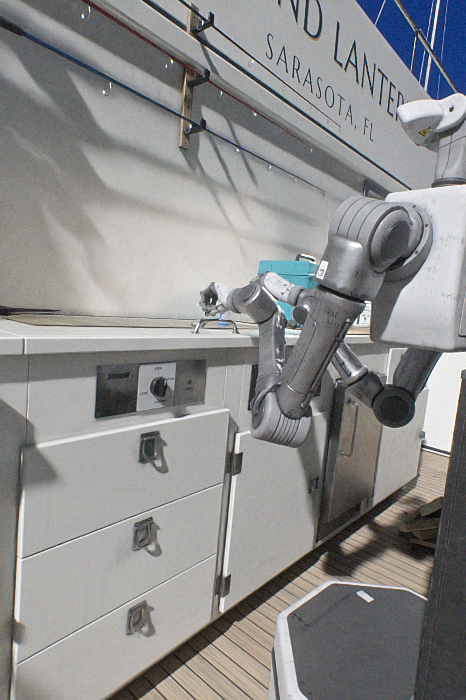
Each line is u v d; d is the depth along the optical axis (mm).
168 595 1075
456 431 766
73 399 824
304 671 905
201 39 1609
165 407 1001
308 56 2116
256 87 1821
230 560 1249
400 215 687
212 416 1098
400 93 2932
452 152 851
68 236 1342
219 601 1265
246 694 1138
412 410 1095
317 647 971
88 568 884
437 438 3257
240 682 1169
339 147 2371
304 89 2122
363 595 1161
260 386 946
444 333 756
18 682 807
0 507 752
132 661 1017
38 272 1290
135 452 930
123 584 961
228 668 1209
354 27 2401
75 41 1275
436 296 746
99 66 1339
